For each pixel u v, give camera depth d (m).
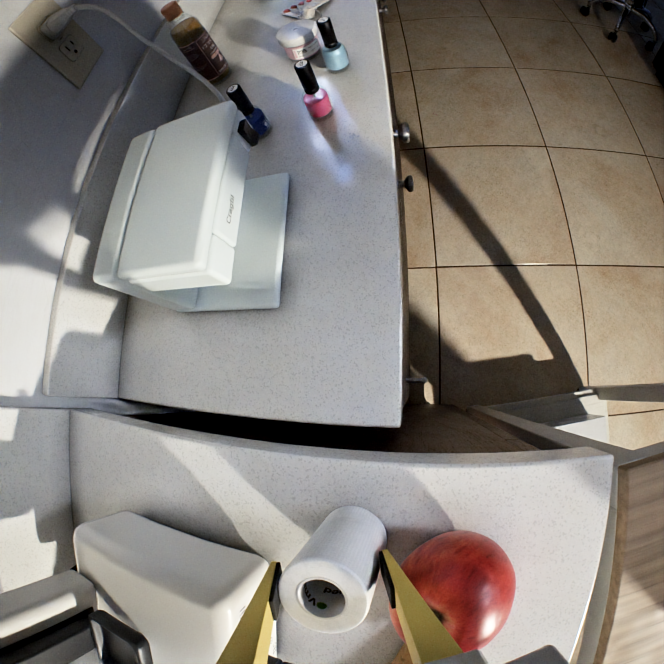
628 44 0.987
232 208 0.231
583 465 0.155
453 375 1.016
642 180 0.906
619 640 0.122
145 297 0.272
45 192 0.260
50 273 0.277
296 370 0.293
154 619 0.137
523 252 1.020
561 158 1.029
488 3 1.281
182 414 0.438
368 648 0.163
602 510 0.143
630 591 0.134
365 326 0.283
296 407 0.286
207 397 0.314
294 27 0.344
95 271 0.224
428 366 1.045
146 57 0.348
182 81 0.435
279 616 0.185
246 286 0.309
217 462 0.222
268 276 0.304
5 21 0.151
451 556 0.127
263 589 0.117
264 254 0.310
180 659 0.127
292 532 0.197
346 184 0.317
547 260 0.989
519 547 0.155
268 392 0.296
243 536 0.206
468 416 0.551
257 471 0.213
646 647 0.108
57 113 0.253
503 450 0.241
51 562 0.214
